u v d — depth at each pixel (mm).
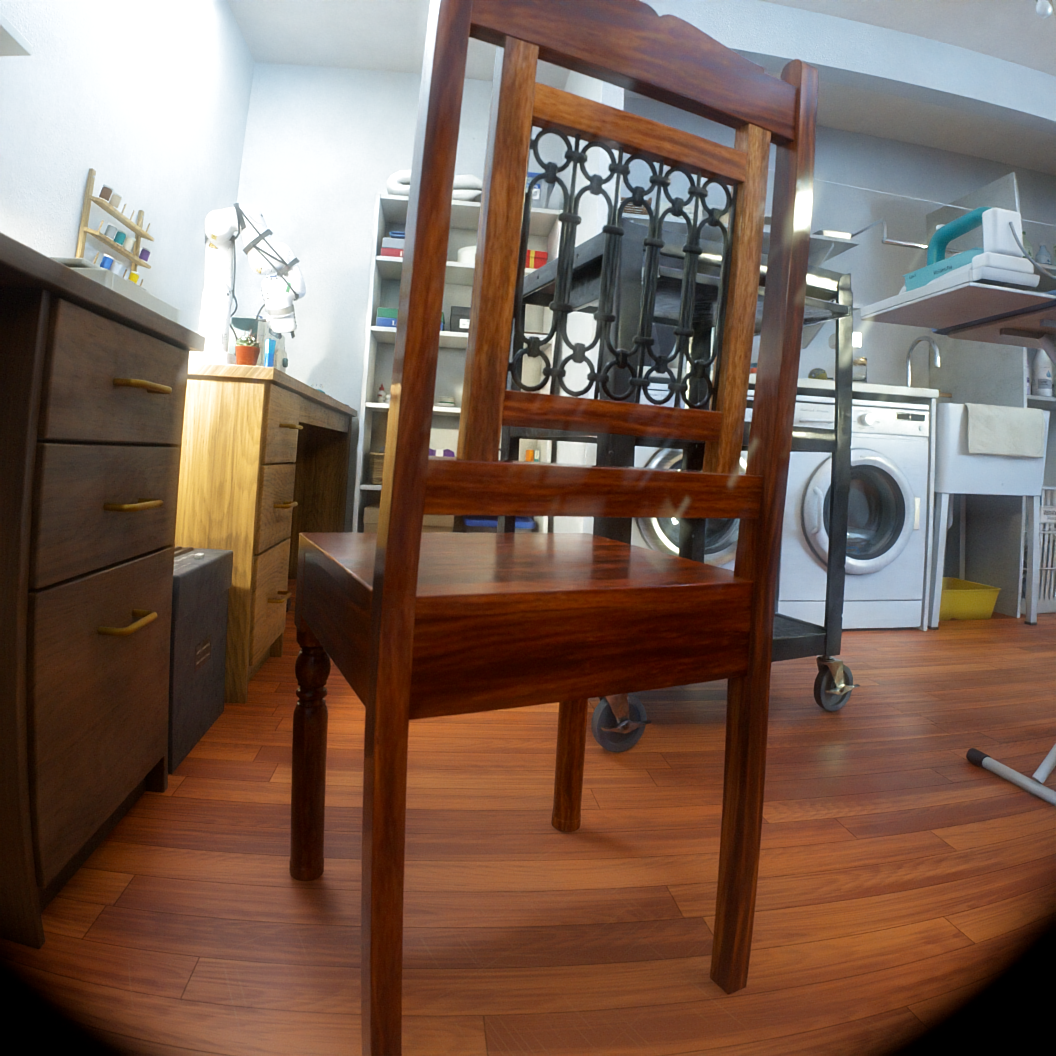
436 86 484
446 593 524
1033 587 2357
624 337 1261
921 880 801
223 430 1390
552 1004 603
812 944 688
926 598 2288
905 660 1903
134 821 869
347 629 589
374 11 2516
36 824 598
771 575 660
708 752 1251
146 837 834
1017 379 2587
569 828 948
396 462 489
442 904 763
